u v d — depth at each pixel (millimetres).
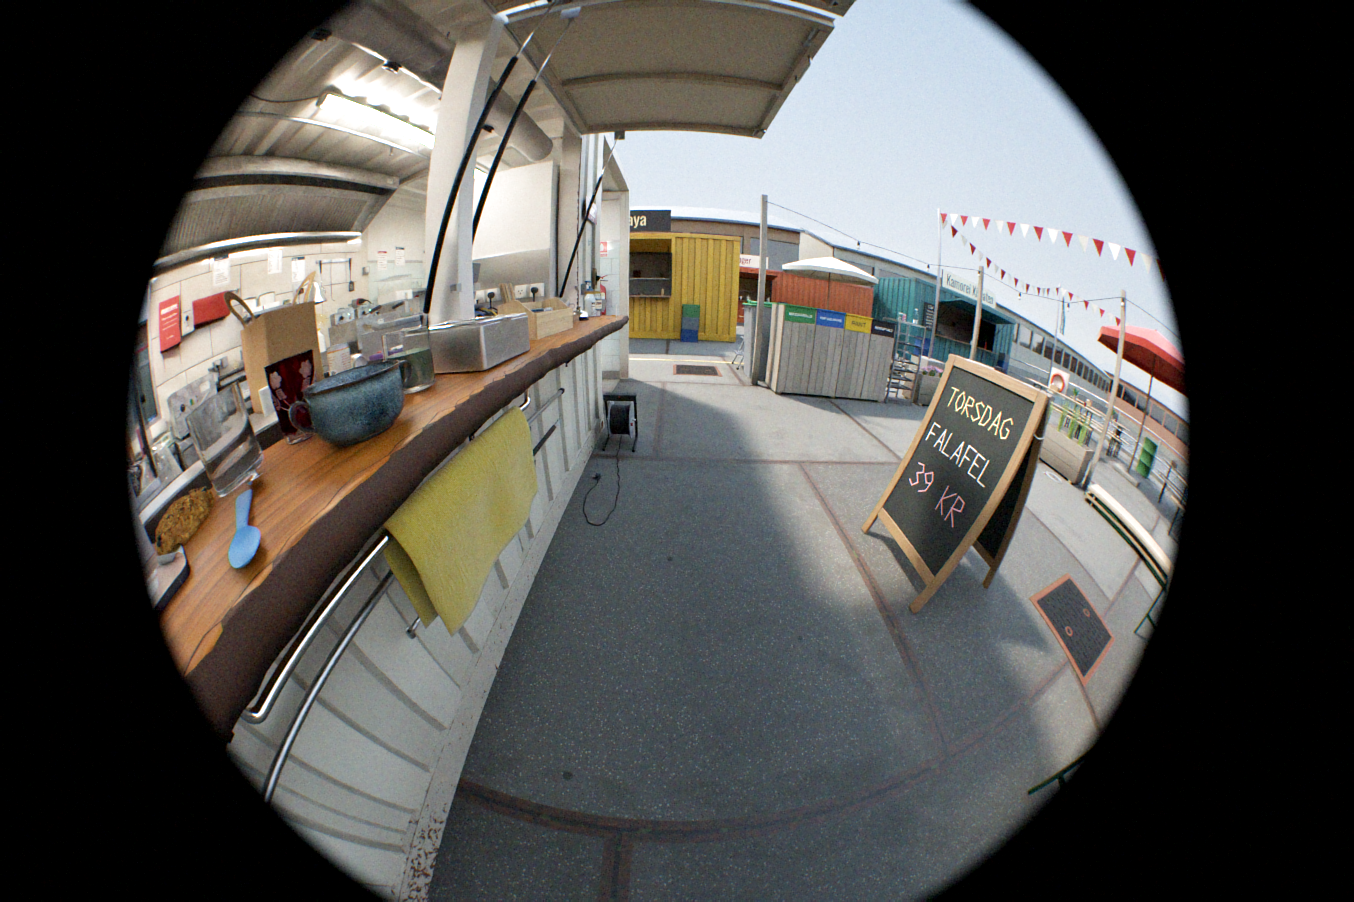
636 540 1489
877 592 1112
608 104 1043
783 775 530
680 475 2034
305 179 799
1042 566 907
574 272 1668
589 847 346
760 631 1022
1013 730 302
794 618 1060
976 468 878
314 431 197
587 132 1287
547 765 563
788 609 1102
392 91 590
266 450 204
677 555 1402
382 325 765
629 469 2090
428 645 560
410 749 364
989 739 342
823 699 738
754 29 451
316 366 535
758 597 1171
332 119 505
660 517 1651
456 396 363
